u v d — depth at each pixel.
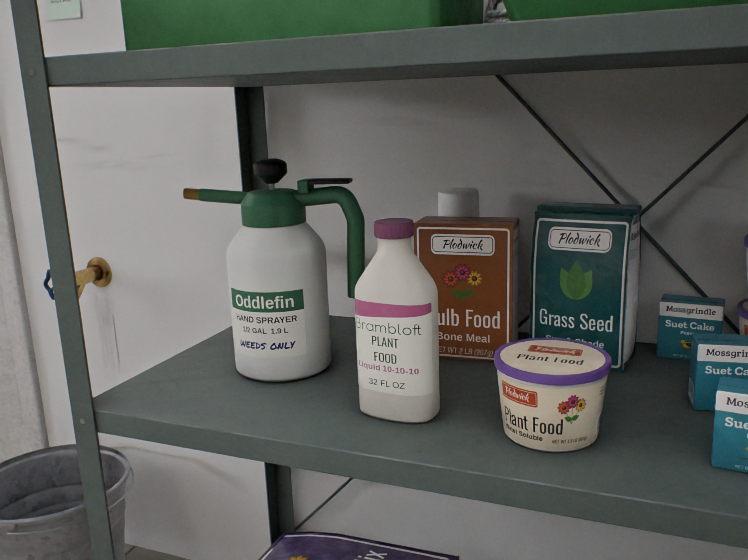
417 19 0.682
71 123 1.356
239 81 0.864
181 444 0.828
